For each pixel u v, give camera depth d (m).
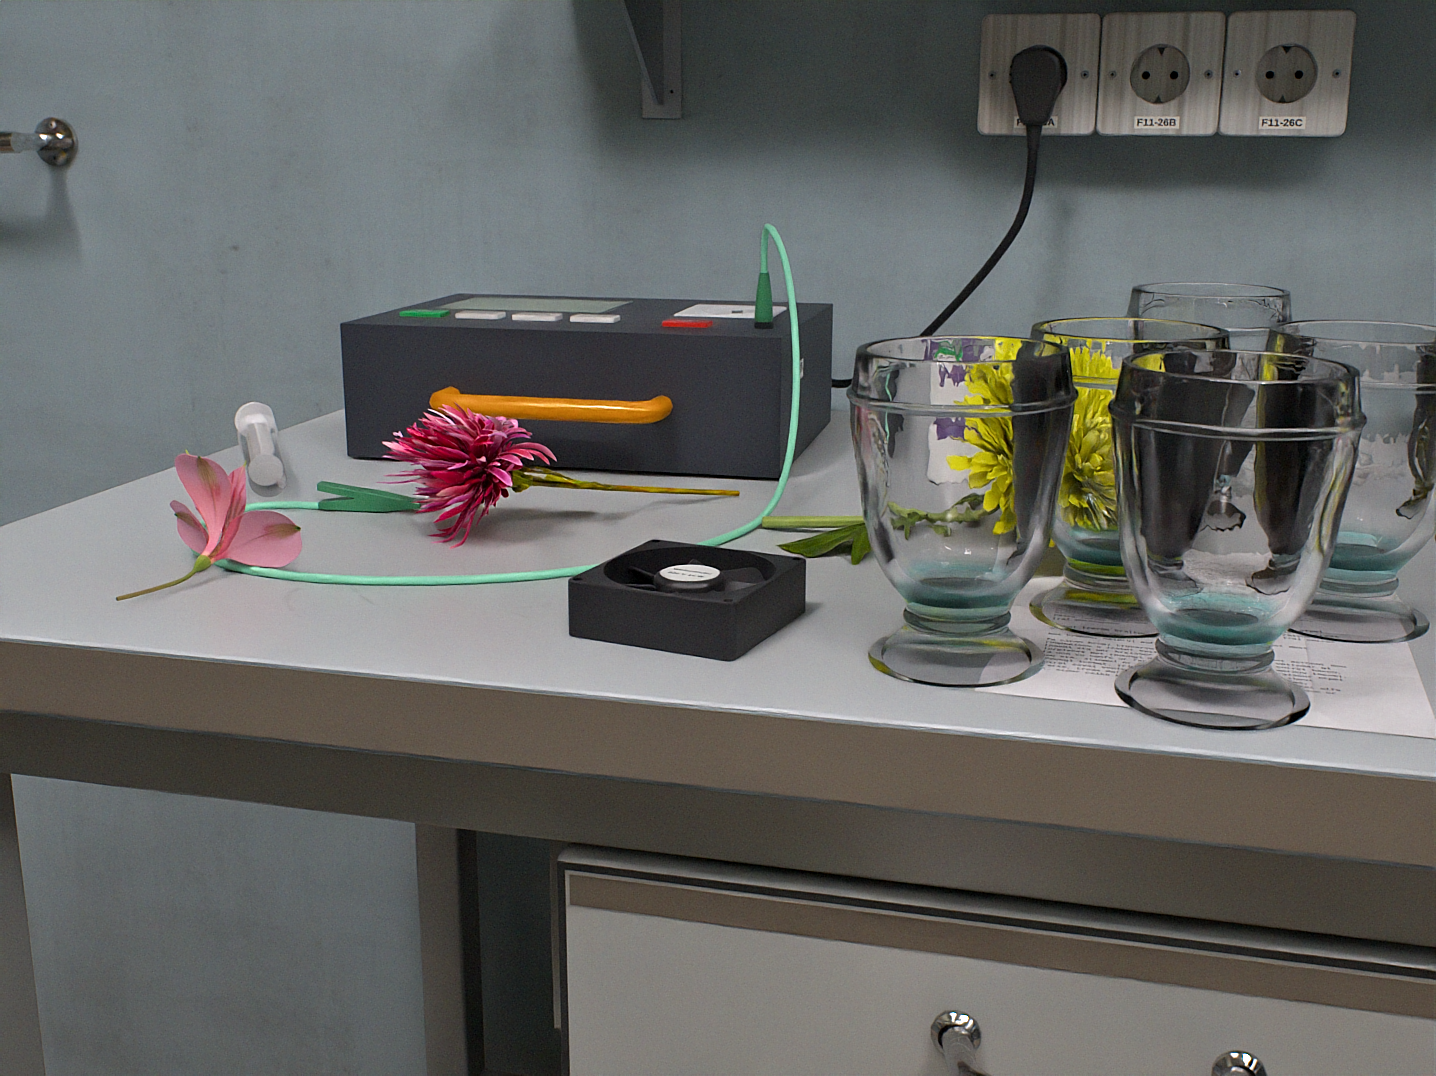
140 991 1.561
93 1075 1.603
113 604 0.724
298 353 1.349
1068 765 0.569
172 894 1.522
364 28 1.265
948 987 0.638
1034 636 0.680
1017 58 1.084
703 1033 0.673
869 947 0.643
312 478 0.985
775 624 0.684
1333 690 0.616
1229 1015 0.610
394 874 1.451
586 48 1.223
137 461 1.416
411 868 1.445
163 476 0.989
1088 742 0.568
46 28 1.337
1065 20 1.092
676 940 0.665
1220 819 0.560
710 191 1.224
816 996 0.655
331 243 1.317
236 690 0.654
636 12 1.137
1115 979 0.619
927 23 1.154
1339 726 0.579
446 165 1.275
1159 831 0.567
